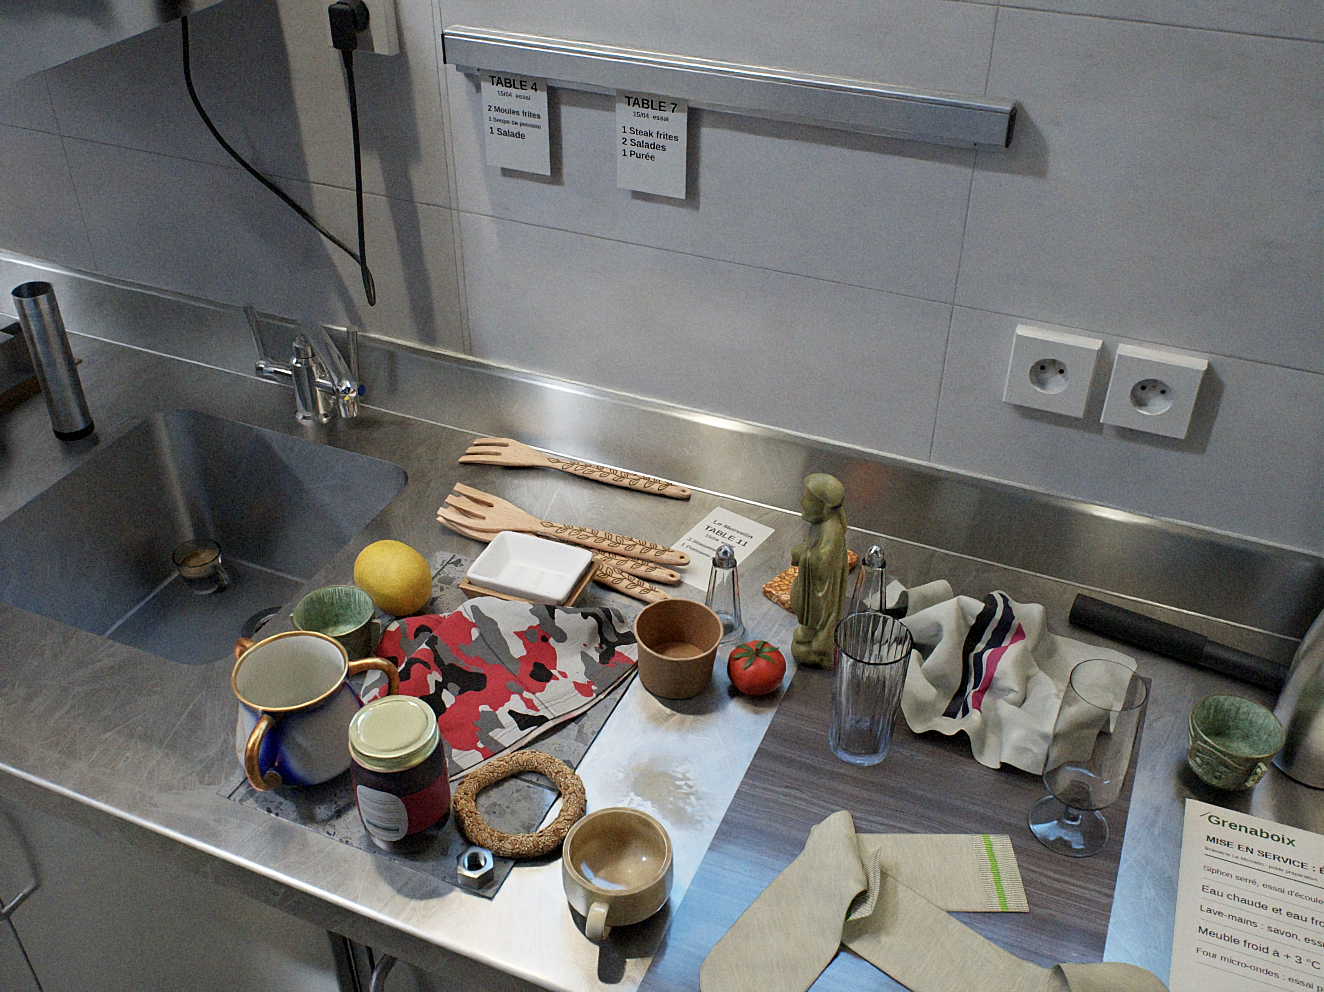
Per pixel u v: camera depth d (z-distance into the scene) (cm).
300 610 130.9
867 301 138.3
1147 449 134.5
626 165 139.6
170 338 183.0
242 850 114.3
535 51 134.8
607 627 135.0
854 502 150.6
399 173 154.0
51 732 125.7
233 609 178.6
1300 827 116.8
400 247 160.0
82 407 165.4
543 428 163.8
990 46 119.3
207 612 178.1
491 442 165.6
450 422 169.8
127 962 147.0
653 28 131.5
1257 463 130.5
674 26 130.5
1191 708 129.0
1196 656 132.4
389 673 119.3
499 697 127.6
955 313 134.9
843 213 134.0
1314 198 115.1
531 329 158.6
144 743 124.5
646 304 149.9
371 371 170.6
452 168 150.6
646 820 110.2
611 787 120.3
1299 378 124.2
